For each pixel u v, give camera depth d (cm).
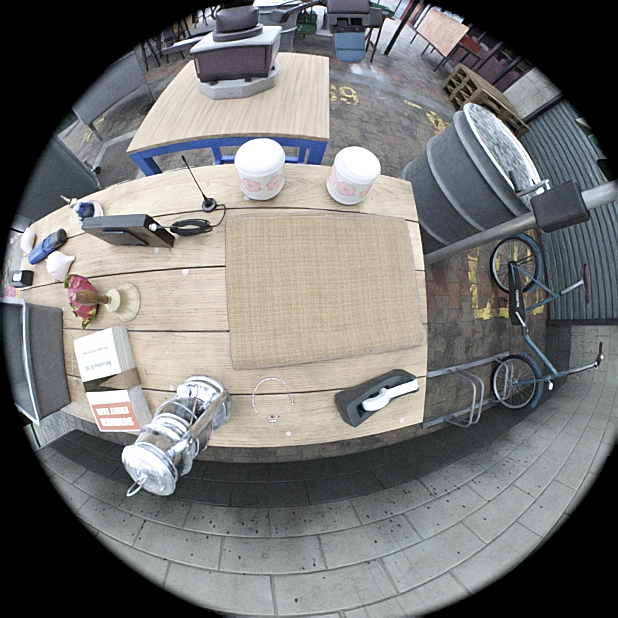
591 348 109.3
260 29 18.9
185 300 36.5
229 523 58.0
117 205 32.7
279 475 100.4
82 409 28.0
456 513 55.1
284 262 40.1
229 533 52.0
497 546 26.5
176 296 36.1
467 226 88.0
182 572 23.0
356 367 42.6
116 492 47.6
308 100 40.4
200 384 33.3
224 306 38.1
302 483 93.5
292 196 41.5
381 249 44.2
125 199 33.2
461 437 119.7
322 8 154.3
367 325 42.6
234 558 38.8
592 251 105.8
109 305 27.6
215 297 37.8
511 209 60.3
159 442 16.2
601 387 83.4
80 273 30.0
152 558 22.6
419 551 40.5
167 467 14.1
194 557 32.9
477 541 34.4
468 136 54.2
